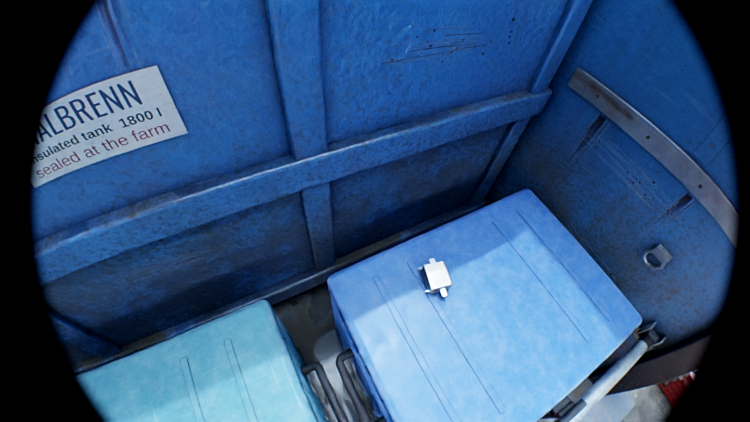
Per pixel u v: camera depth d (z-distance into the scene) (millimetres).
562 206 835
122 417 415
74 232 383
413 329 563
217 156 440
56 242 369
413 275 626
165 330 733
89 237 391
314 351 871
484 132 760
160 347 494
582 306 618
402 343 547
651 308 675
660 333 665
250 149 461
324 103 464
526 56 608
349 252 911
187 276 617
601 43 592
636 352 636
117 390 439
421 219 985
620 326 597
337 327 775
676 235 579
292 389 485
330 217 681
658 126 550
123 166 372
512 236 707
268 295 822
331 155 523
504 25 513
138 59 292
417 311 584
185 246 547
